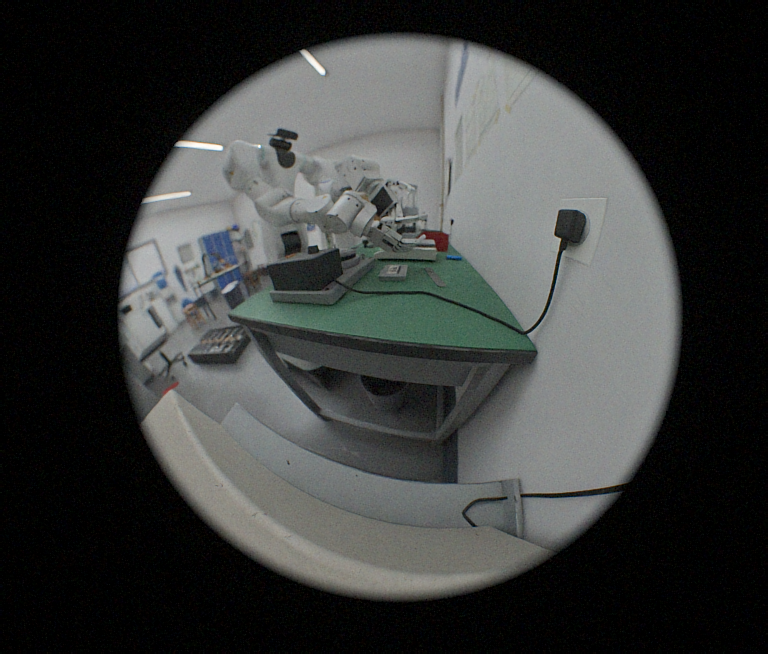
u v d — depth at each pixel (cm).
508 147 18.8
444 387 94.5
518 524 6.5
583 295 10.6
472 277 43.1
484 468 23.5
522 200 20.5
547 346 16.7
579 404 8.9
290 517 5.2
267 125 70.8
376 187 34.2
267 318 25.8
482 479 22.1
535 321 20.3
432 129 146.5
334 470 17.8
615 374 5.6
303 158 44.7
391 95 75.0
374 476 17.7
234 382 83.4
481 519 10.0
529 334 21.6
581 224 8.8
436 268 49.7
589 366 8.9
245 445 16.7
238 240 308.4
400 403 78.0
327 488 14.9
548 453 10.4
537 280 19.8
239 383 84.0
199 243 181.8
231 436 16.9
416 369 33.2
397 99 82.1
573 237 10.0
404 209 123.8
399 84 58.1
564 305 13.9
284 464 16.5
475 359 20.1
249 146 20.4
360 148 180.1
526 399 19.0
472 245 57.8
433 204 229.0
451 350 19.8
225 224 246.8
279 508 5.7
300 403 81.9
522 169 17.4
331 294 28.4
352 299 31.4
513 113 11.6
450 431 46.3
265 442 18.9
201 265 206.8
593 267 8.8
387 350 21.9
